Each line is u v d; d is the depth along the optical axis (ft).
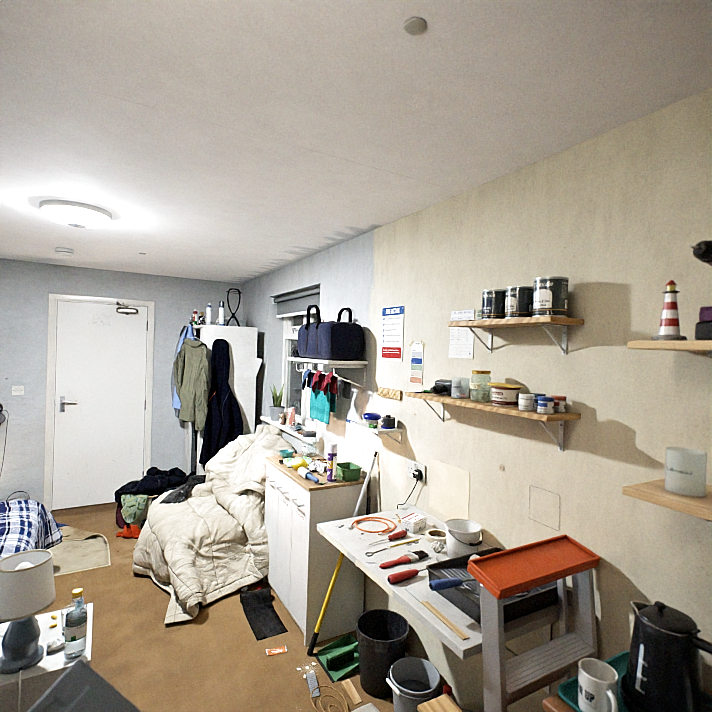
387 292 8.231
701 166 3.945
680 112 4.101
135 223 8.838
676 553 4.049
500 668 3.876
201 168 5.976
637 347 3.571
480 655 6.066
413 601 4.835
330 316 10.288
